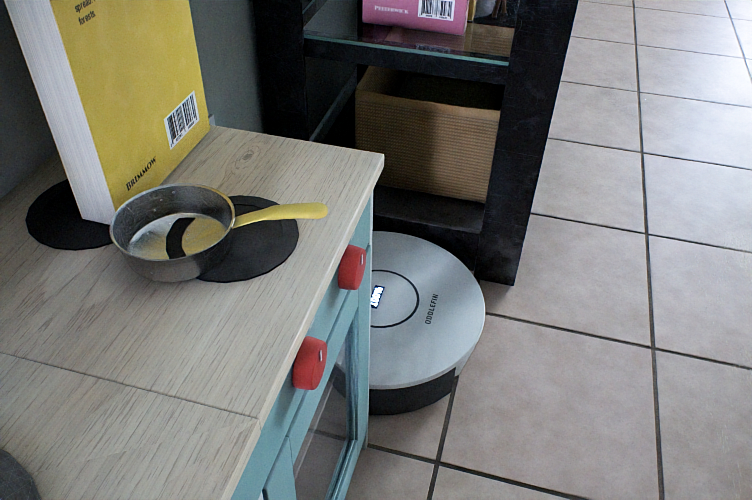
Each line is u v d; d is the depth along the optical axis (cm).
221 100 96.0
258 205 54.6
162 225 52.6
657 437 96.3
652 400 101.0
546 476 91.1
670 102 170.9
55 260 49.5
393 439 95.1
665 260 125.0
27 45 42.8
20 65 54.3
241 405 40.1
